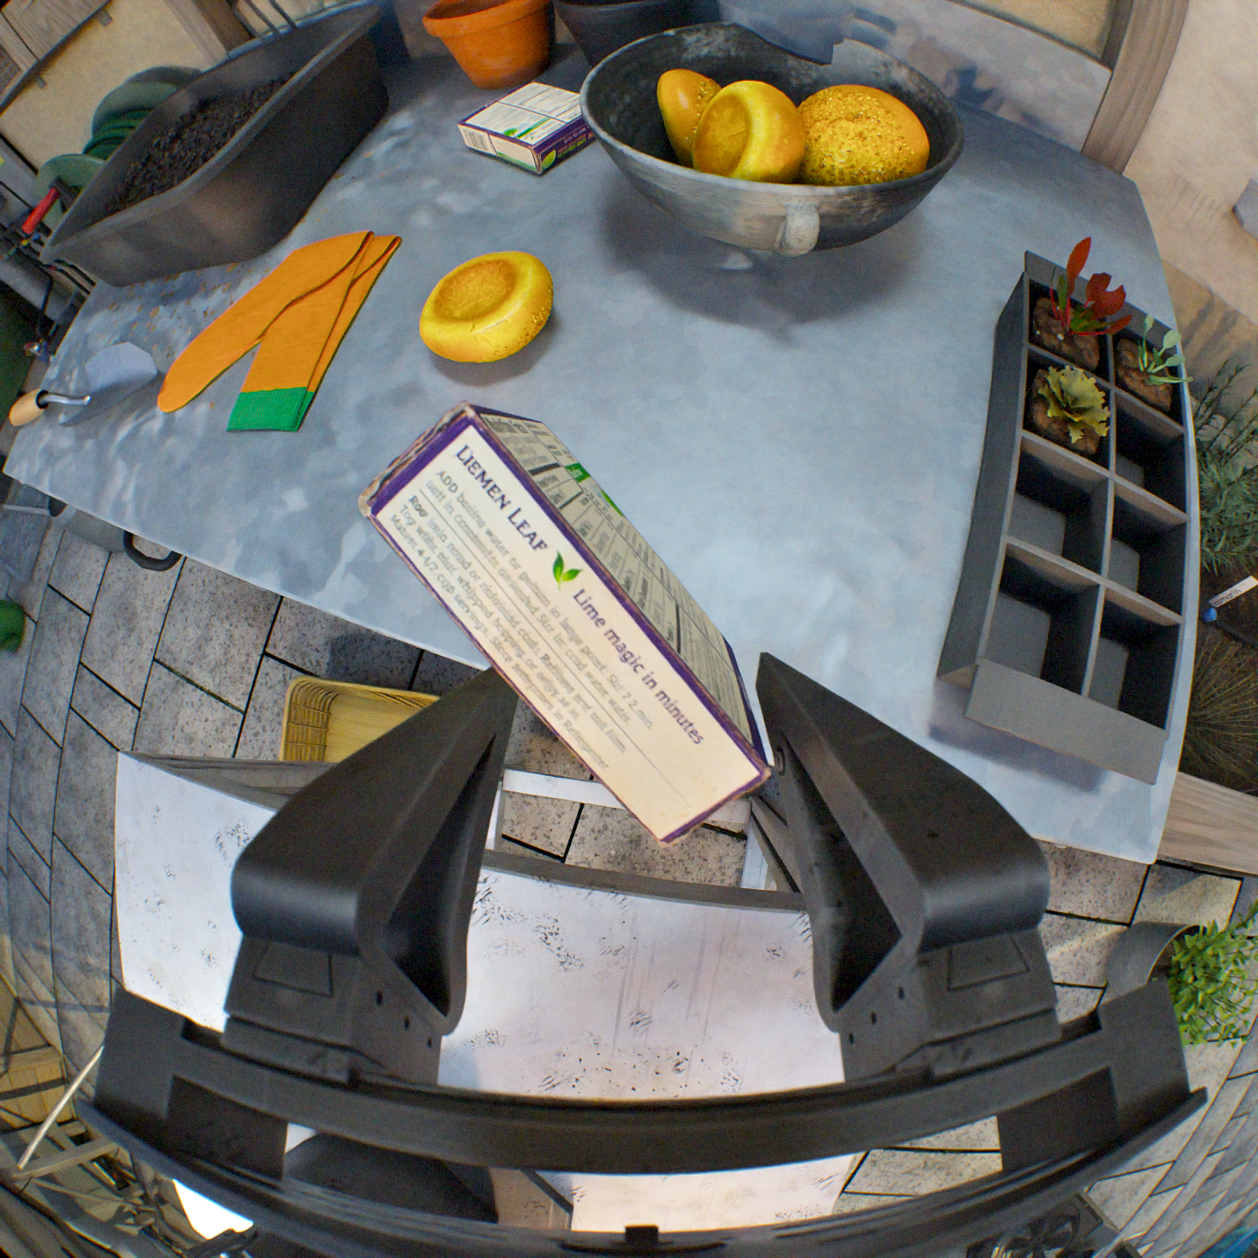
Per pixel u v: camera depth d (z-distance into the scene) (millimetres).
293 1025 58
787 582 283
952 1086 53
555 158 347
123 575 1412
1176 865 976
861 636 275
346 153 390
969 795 81
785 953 254
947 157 211
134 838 306
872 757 93
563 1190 238
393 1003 73
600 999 260
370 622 306
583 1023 258
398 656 1243
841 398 297
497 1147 51
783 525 289
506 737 132
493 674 126
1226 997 580
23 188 548
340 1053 57
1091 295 223
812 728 104
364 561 313
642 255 329
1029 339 257
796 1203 222
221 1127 54
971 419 287
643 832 1120
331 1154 212
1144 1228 610
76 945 1226
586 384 315
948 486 282
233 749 1258
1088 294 224
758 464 296
